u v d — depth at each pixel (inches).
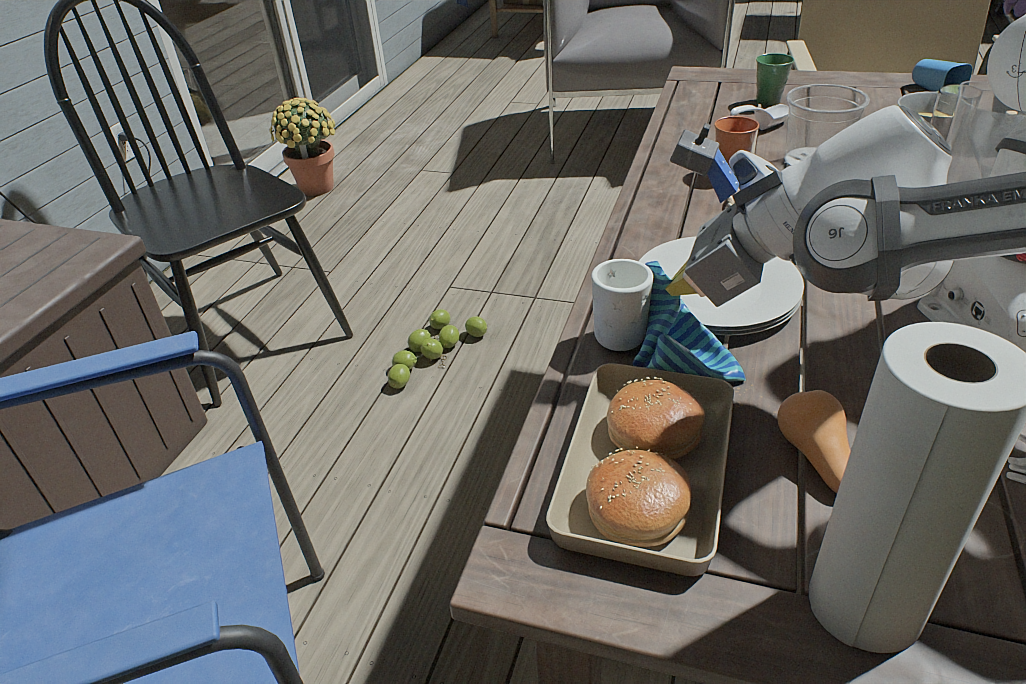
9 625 43.32
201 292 99.38
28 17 81.10
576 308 41.56
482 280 97.75
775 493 30.61
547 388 36.46
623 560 28.01
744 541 28.88
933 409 18.89
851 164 28.72
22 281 61.08
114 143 80.71
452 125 139.70
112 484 67.78
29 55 81.73
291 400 81.29
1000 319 35.46
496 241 105.41
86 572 45.44
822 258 26.08
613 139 130.41
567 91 116.78
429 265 101.43
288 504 56.98
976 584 26.96
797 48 82.78
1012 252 23.43
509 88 153.31
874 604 23.75
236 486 49.14
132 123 95.99
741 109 55.53
